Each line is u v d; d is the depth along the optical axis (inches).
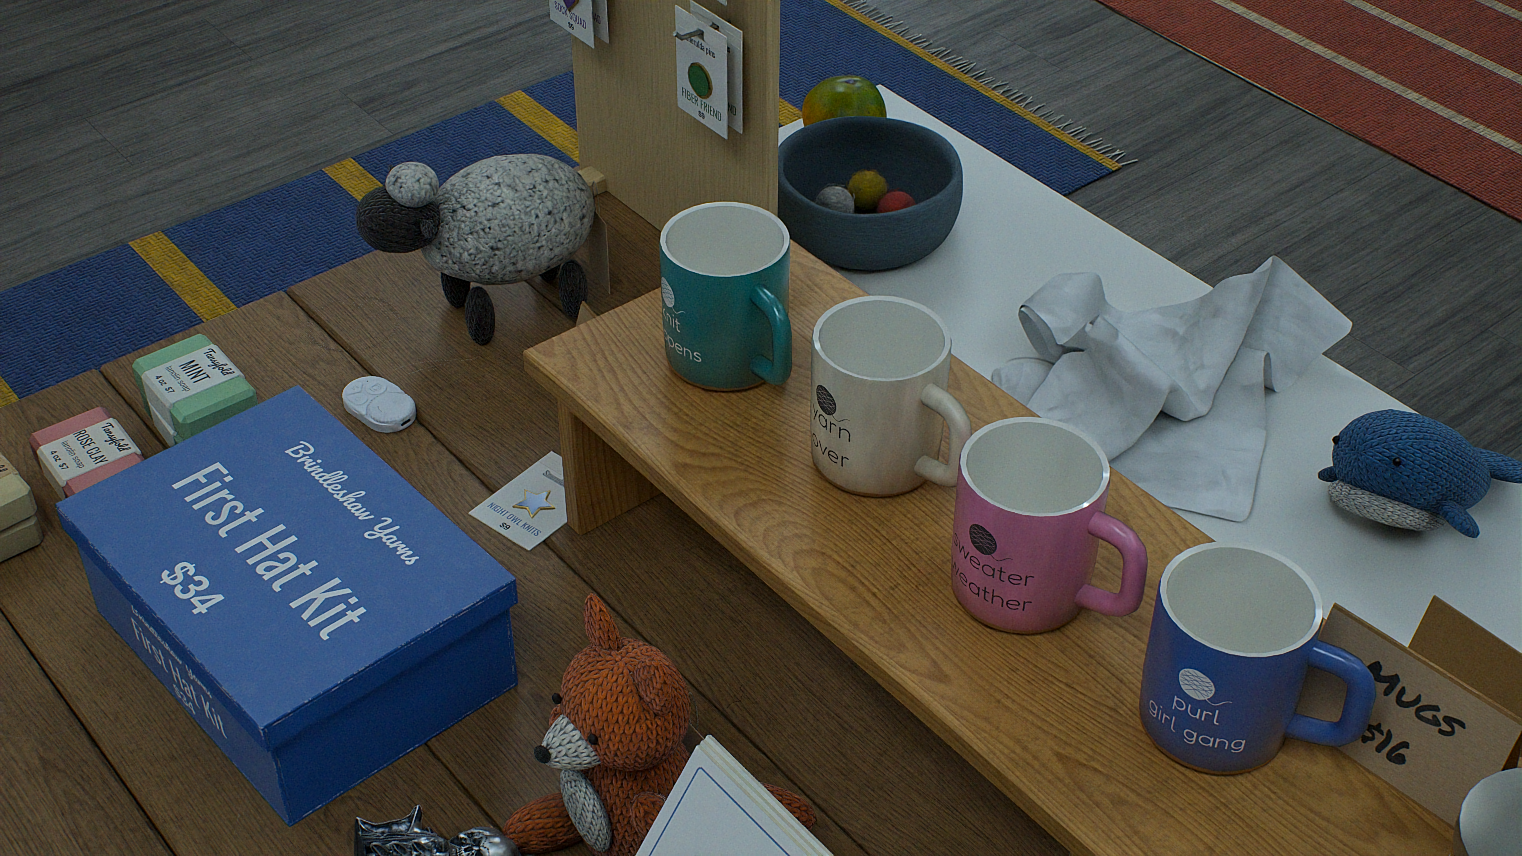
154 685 48.77
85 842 45.11
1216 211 119.04
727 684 48.93
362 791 46.29
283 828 45.45
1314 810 38.81
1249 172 122.35
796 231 64.83
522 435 56.11
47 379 105.66
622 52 60.91
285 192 119.52
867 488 45.29
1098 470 41.42
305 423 50.55
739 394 48.50
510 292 61.31
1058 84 130.28
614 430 47.48
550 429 56.32
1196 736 38.69
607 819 42.59
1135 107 128.14
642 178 63.27
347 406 56.58
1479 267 114.82
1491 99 128.85
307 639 44.77
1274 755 39.56
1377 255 115.66
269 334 59.59
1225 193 120.54
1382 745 39.17
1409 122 126.62
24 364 106.62
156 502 48.23
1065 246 66.94
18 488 51.13
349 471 49.15
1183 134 125.67
